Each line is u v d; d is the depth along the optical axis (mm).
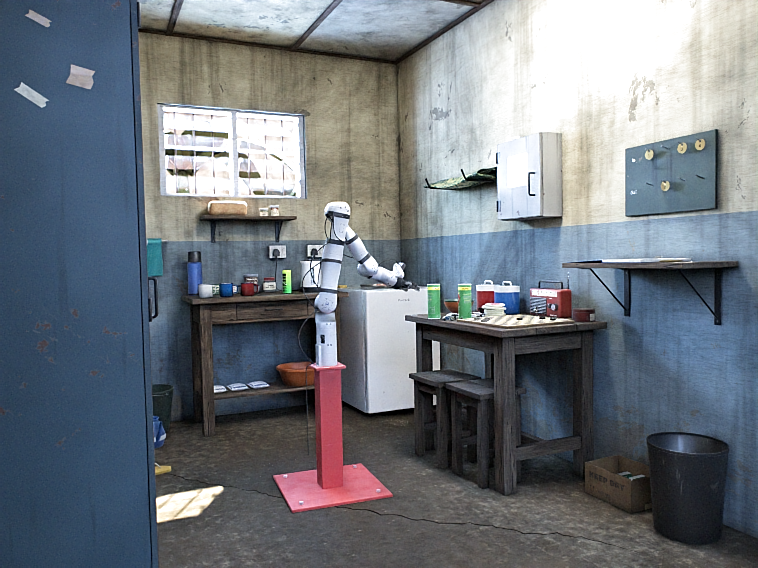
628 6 2709
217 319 3759
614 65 2794
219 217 4012
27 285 1446
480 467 2807
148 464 1575
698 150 2408
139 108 1539
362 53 4525
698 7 2401
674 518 2254
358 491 2775
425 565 2120
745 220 2263
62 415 1486
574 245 3069
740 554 2150
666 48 2540
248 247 4300
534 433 3407
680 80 2486
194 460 3297
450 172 4095
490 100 3659
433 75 4243
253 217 4106
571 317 3108
